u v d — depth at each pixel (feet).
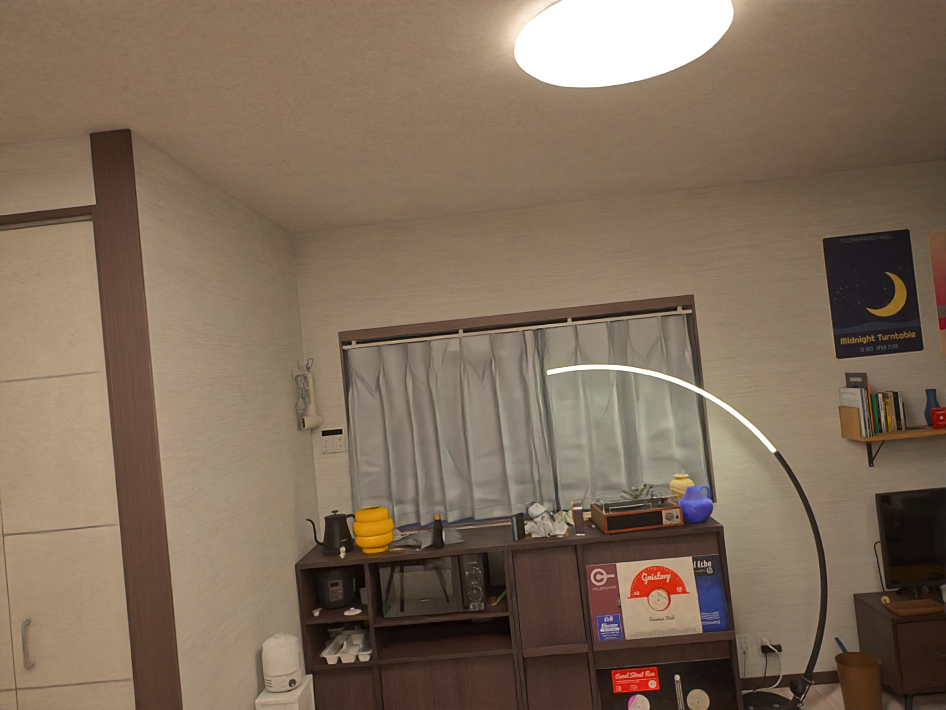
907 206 11.854
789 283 11.918
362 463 12.157
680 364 12.057
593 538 10.415
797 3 5.794
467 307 12.167
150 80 5.985
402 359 12.300
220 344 8.718
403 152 8.571
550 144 8.847
